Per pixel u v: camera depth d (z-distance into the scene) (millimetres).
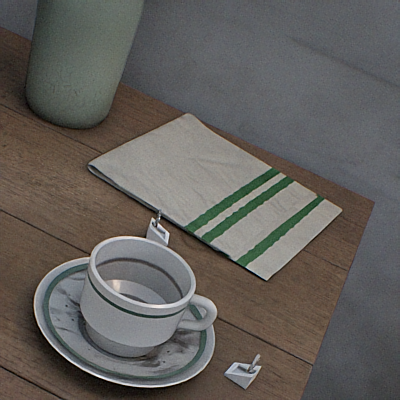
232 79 901
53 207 713
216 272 712
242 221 775
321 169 921
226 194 803
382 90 847
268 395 616
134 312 549
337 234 817
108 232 709
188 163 826
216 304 679
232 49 882
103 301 555
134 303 544
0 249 651
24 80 864
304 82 873
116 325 561
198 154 845
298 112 894
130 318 554
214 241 732
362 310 1005
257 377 627
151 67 929
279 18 845
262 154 896
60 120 807
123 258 607
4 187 714
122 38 759
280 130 913
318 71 860
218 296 688
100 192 751
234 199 800
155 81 937
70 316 602
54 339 568
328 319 708
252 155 887
